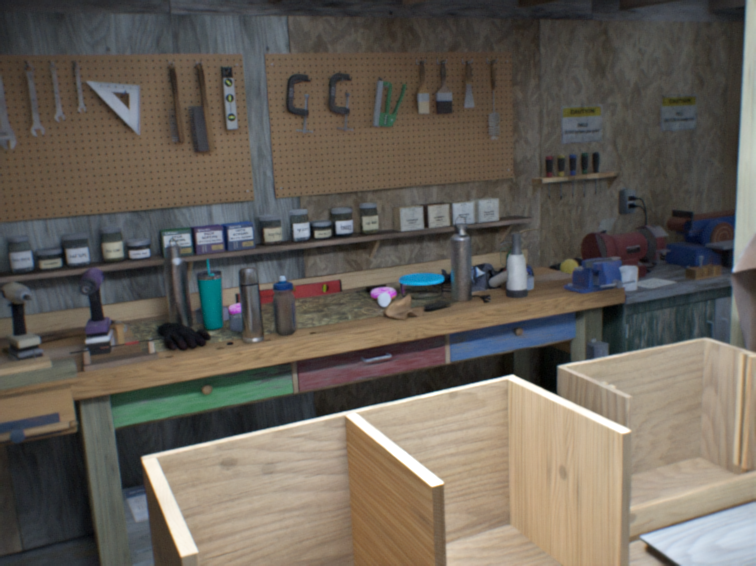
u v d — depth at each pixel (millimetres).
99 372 2237
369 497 1172
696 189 4048
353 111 3141
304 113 2992
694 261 3558
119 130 2774
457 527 1362
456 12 3319
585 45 3596
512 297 2914
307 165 3096
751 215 1664
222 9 2905
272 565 1211
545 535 1312
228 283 3063
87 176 2755
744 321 1640
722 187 4126
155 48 2799
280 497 1198
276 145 3028
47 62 2639
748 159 1652
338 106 3052
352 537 1267
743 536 1312
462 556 1316
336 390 3349
